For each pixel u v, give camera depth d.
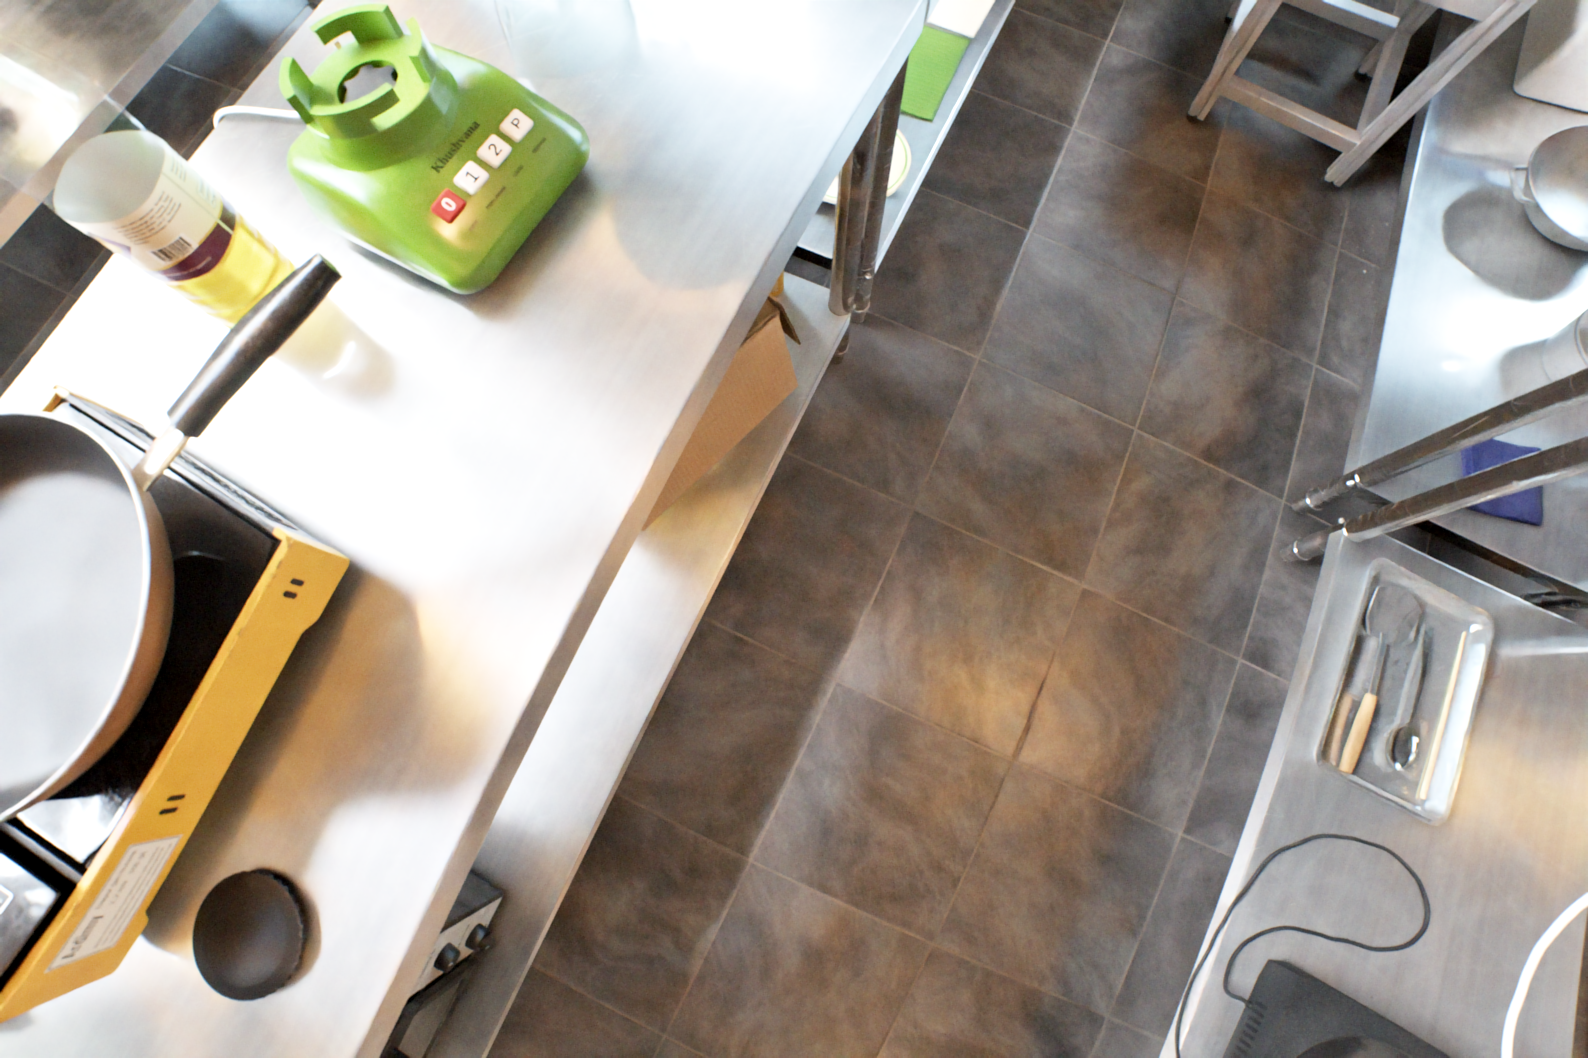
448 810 0.483
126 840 0.401
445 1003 0.926
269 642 0.458
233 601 0.437
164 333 0.585
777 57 0.641
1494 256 1.260
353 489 0.543
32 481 0.425
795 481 1.375
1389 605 1.076
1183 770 1.230
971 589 1.320
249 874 0.463
